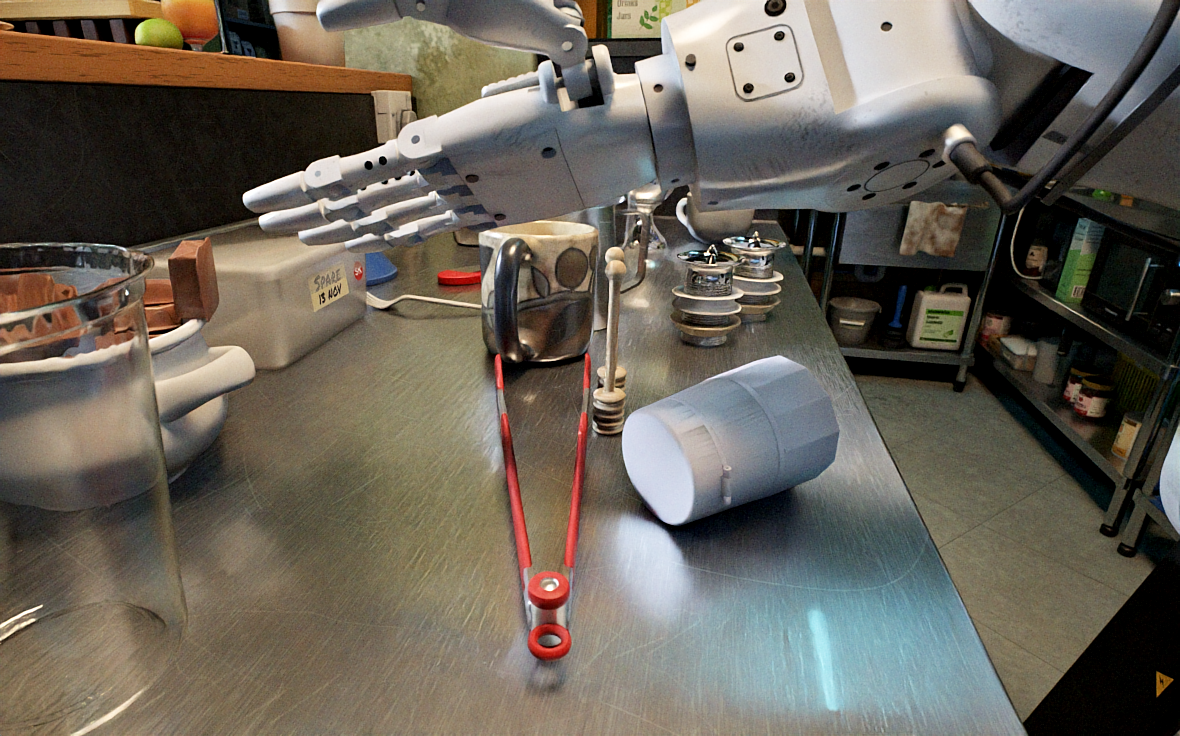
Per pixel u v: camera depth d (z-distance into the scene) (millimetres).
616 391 414
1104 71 212
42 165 573
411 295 668
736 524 327
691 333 568
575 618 266
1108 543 1774
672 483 309
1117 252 1916
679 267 854
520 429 422
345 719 222
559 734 217
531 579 244
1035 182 197
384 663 244
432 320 635
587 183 287
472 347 565
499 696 231
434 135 258
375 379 497
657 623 264
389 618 266
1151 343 1765
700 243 1006
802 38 240
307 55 1058
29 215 566
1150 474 1641
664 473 313
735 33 246
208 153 759
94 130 618
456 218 322
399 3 216
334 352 551
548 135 253
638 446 328
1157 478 1628
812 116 236
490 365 526
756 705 228
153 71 681
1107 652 488
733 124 243
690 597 278
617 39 1167
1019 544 1767
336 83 1004
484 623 263
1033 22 213
